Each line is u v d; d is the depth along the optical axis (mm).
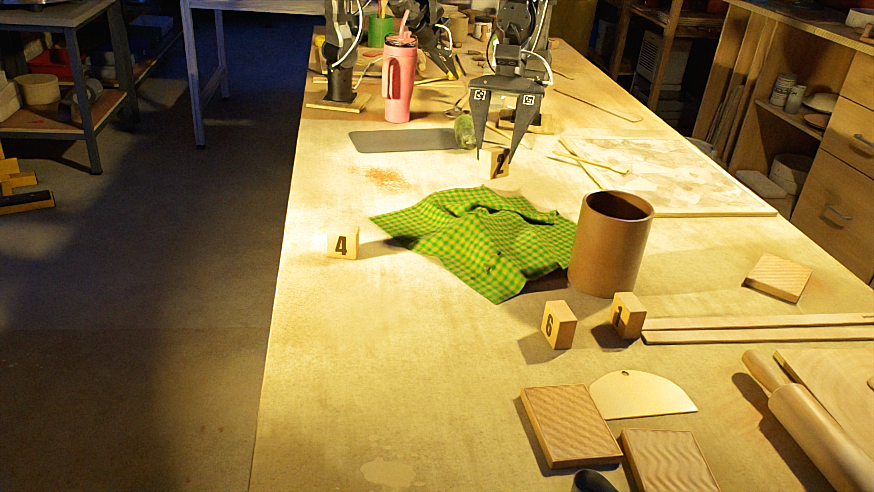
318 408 784
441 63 1983
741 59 3365
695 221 1304
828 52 3102
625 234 978
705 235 1255
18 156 3151
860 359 932
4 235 2531
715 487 710
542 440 753
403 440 751
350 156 1457
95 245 2518
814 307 1062
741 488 727
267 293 2330
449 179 1390
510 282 1041
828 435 745
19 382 1861
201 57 4870
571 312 911
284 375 829
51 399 1815
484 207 1234
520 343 922
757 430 808
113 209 2773
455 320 958
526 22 1108
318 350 876
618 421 803
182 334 2098
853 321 1026
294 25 6014
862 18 2710
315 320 932
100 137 3427
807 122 2840
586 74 2230
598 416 791
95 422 1756
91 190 2906
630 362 904
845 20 2909
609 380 865
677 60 4352
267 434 743
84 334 2062
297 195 1270
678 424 807
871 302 1089
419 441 751
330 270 1048
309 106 1716
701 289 1084
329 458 720
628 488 715
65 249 2478
